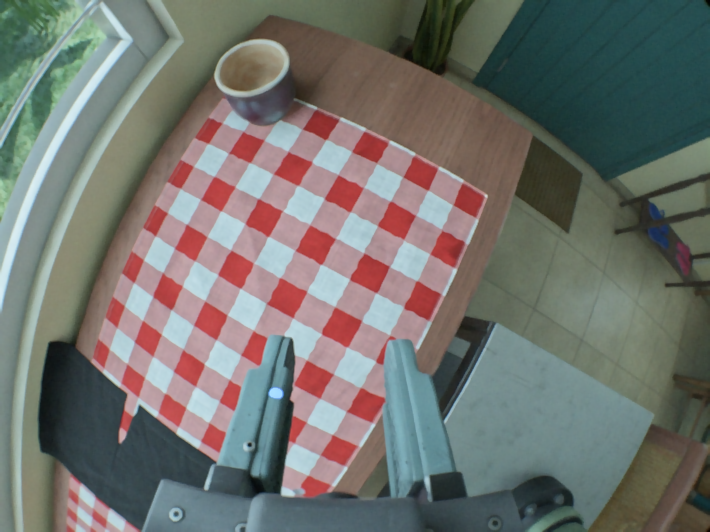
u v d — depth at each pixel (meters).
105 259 0.327
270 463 0.077
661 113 0.692
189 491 0.056
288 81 0.282
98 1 0.146
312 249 0.334
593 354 1.213
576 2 0.579
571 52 0.789
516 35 0.885
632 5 0.439
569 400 0.383
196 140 0.341
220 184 0.337
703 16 0.280
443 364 0.948
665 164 0.869
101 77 0.228
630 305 1.239
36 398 0.266
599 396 0.384
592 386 0.385
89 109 0.237
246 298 0.328
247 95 0.261
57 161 0.229
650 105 0.708
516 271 1.233
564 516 0.271
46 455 0.294
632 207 1.283
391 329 0.329
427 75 0.356
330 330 0.328
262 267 0.331
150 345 0.321
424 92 0.353
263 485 0.075
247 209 0.335
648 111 0.739
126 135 0.290
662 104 0.656
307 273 0.332
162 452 0.308
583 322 1.224
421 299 0.333
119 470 0.301
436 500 0.064
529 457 0.375
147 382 0.317
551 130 1.268
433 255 0.336
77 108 0.225
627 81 0.709
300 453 0.316
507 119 0.354
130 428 0.308
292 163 0.340
